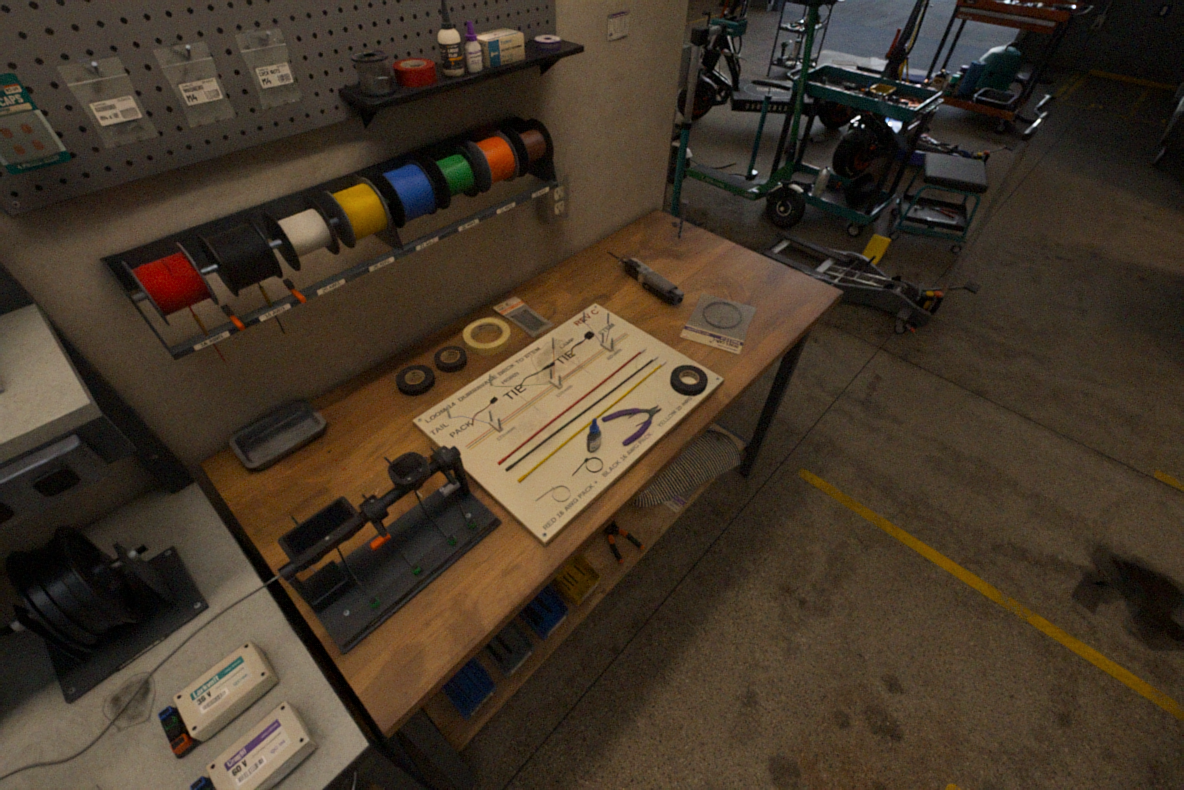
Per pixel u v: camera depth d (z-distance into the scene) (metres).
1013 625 1.742
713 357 1.280
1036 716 1.562
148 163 0.744
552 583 1.621
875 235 3.236
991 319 2.849
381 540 0.828
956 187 3.049
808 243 3.150
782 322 1.376
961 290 3.027
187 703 0.730
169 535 0.939
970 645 1.696
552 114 1.254
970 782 1.450
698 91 4.481
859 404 2.408
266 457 1.024
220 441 1.059
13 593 0.865
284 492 1.004
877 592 1.811
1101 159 4.305
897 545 1.932
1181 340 2.754
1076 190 3.916
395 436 1.100
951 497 2.076
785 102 4.386
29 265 0.723
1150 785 1.452
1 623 0.833
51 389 0.606
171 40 0.697
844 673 1.634
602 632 1.706
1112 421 2.361
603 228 1.626
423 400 1.170
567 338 1.295
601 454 1.056
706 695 1.586
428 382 1.182
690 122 3.018
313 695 0.771
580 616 1.555
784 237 3.205
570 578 1.629
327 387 1.181
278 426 1.108
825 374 2.538
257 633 0.828
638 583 1.819
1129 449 2.254
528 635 1.516
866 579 1.842
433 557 0.896
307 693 0.772
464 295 1.343
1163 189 3.950
